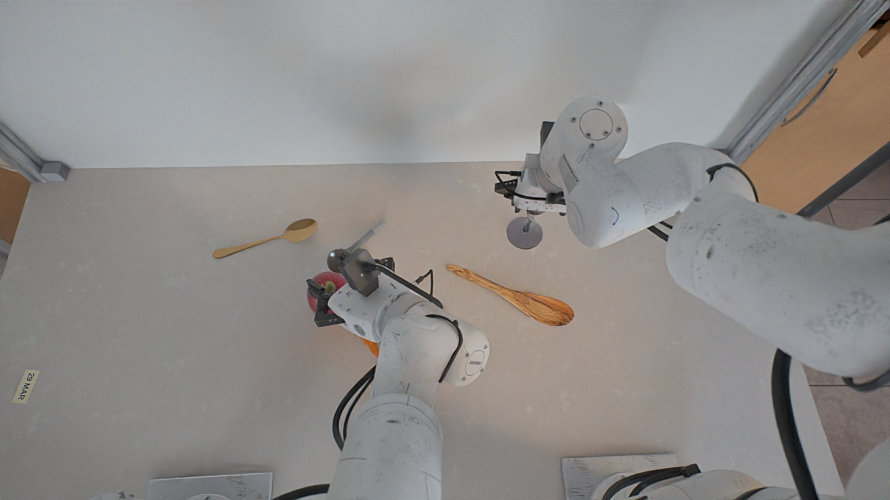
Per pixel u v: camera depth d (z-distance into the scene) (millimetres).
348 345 908
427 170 1056
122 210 998
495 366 902
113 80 832
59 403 856
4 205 1342
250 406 863
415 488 385
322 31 763
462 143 1012
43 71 810
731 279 378
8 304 919
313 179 1039
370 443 421
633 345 925
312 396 872
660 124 990
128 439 838
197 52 788
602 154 558
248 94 870
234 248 970
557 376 898
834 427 1675
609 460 837
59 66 803
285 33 764
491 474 833
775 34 811
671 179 548
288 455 835
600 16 763
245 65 814
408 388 607
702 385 901
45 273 943
